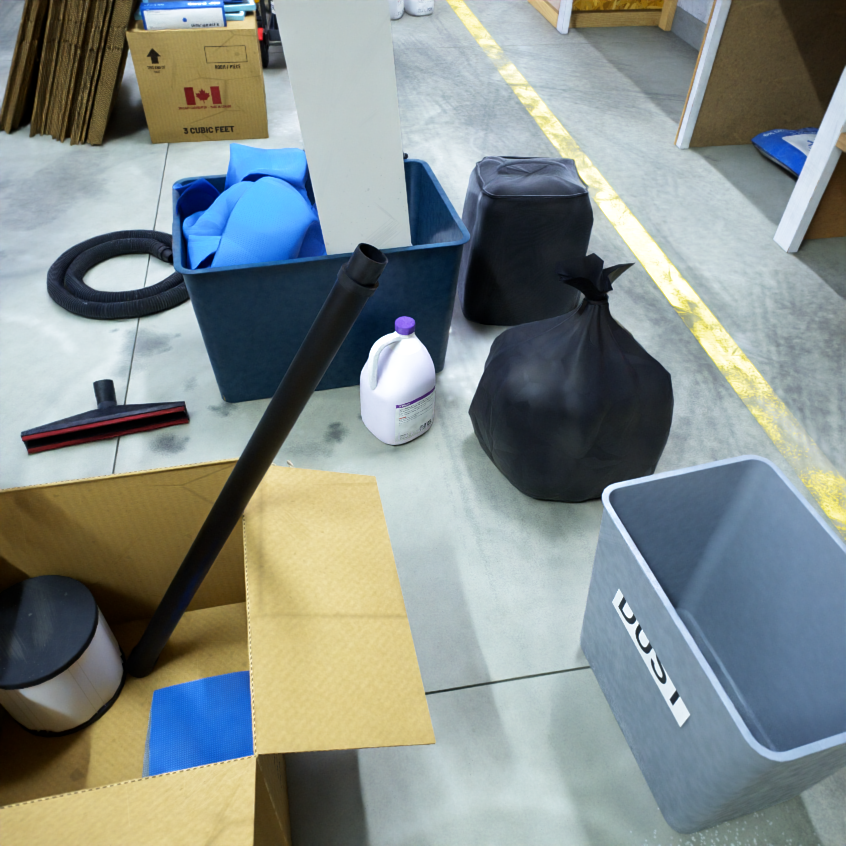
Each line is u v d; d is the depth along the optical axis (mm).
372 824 1095
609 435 1436
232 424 1710
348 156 1356
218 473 1102
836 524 1539
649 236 2403
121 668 1224
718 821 1074
